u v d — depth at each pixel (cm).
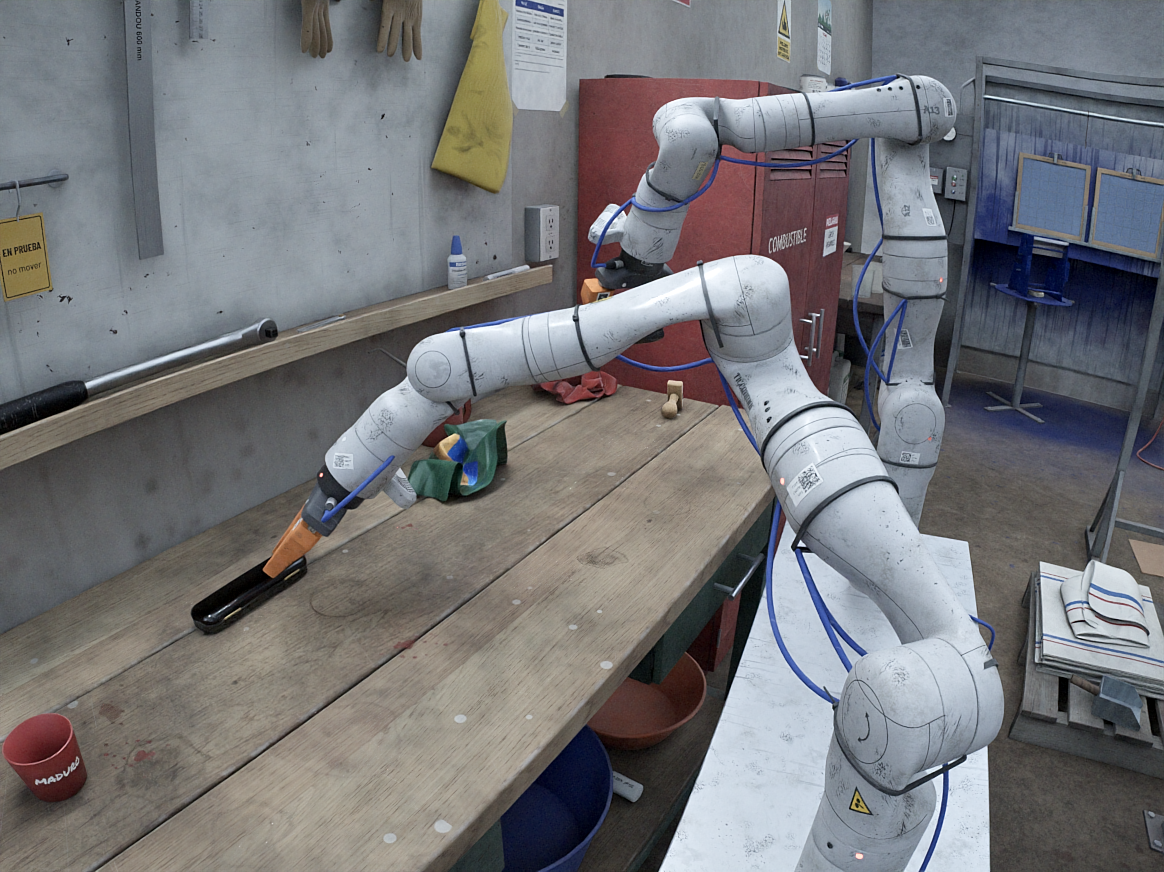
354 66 105.0
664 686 169.1
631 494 116.6
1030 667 181.5
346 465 78.6
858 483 54.1
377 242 119.6
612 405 153.1
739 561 132.1
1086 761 158.6
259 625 82.5
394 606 87.8
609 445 134.1
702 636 193.4
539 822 133.6
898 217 89.8
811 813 69.9
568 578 94.6
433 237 131.0
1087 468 336.6
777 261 165.0
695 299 69.5
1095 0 350.9
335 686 73.8
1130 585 185.8
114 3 69.6
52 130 68.3
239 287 98.4
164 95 79.6
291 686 73.2
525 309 166.1
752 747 79.7
